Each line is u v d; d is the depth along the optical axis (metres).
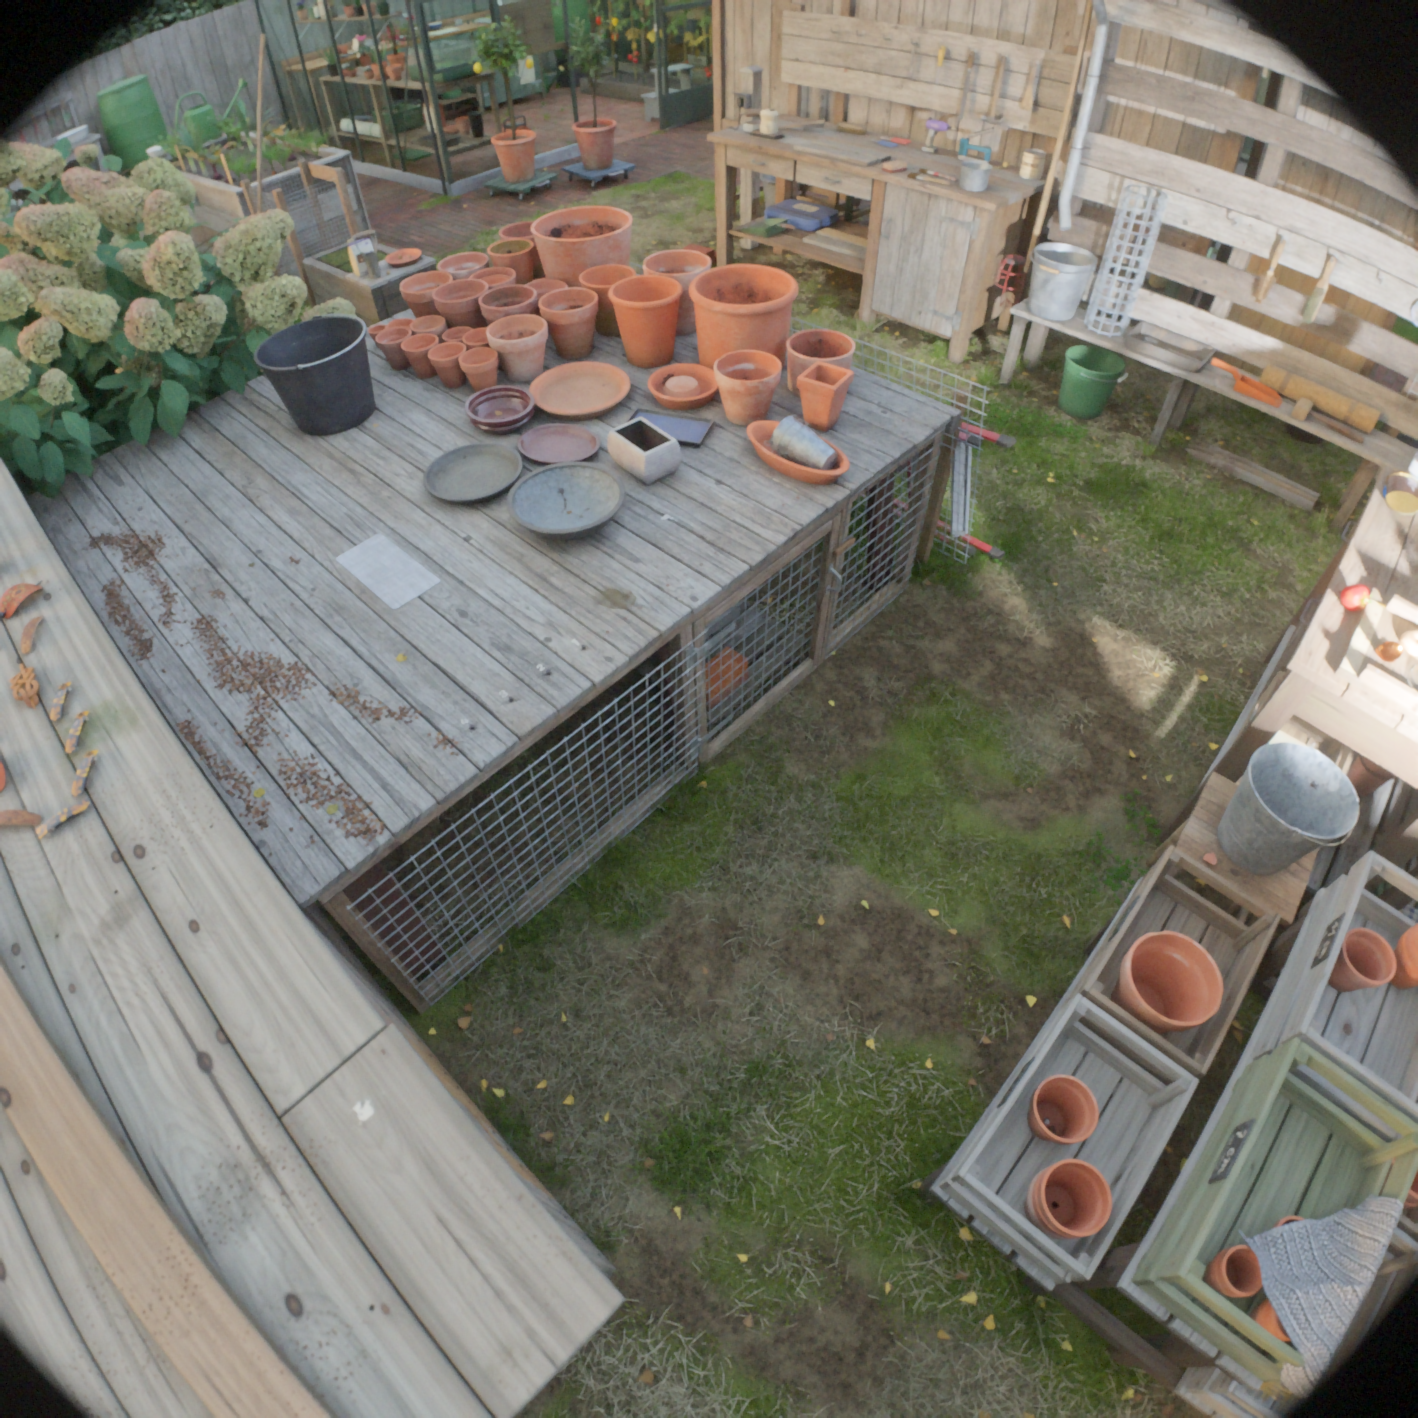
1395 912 1.359
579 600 1.913
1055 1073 1.557
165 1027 0.923
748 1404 1.467
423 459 2.325
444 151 5.803
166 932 1.023
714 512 2.109
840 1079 1.870
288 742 1.668
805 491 2.154
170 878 1.054
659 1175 1.748
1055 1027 1.479
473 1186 0.811
